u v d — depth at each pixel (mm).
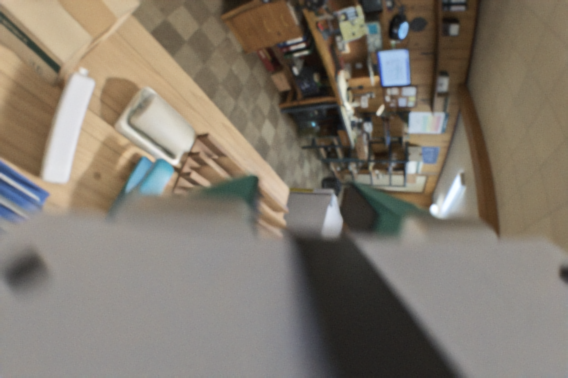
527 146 957
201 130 449
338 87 1973
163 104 291
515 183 1138
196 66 1410
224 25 1580
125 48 270
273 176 729
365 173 4704
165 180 301
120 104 286
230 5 1594
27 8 99
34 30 112
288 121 2747
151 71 324
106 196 284
